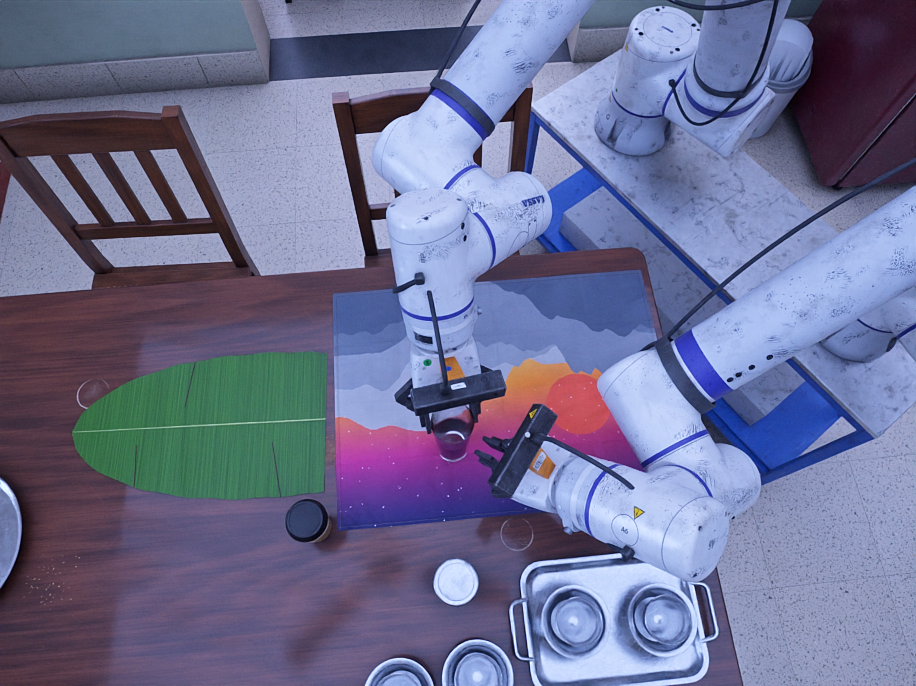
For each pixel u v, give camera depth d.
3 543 1.043
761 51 1.023
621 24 2.331
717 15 0.998
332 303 1.218
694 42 1.306
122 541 1.049
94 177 2.254
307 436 1.118
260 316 1.207
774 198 1.502
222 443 1.113
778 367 1.721
